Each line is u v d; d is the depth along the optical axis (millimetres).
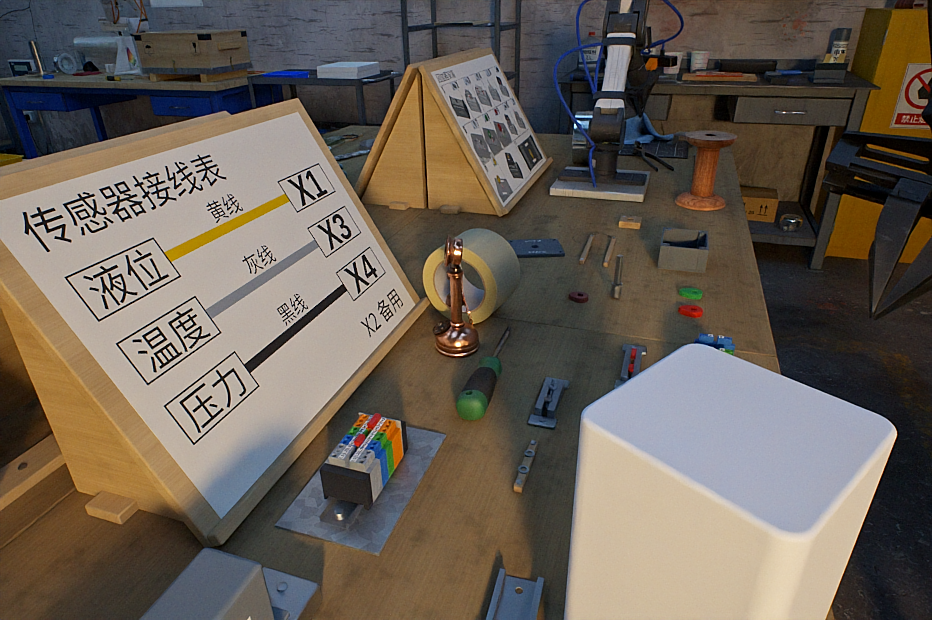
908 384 2065
